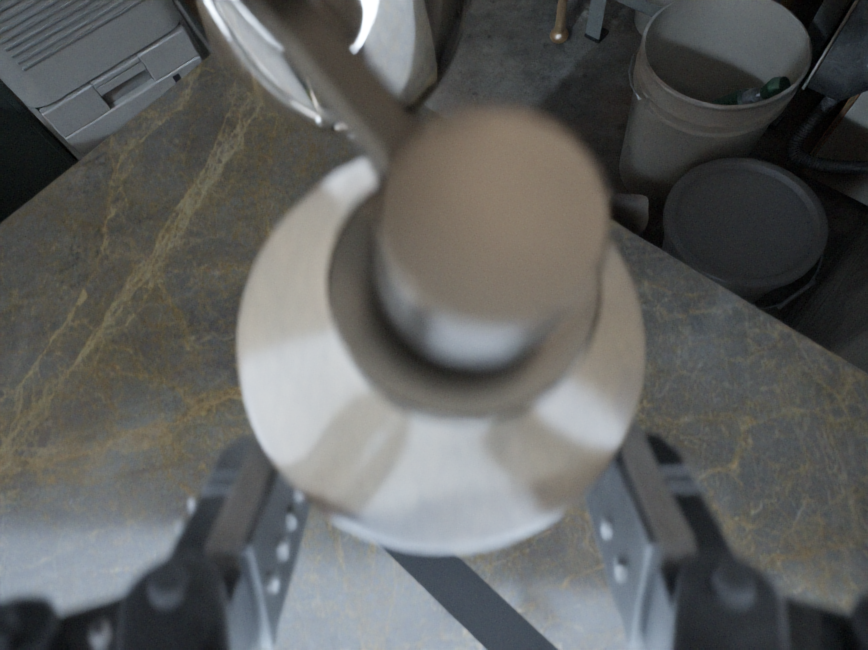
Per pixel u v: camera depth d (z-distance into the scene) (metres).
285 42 0.053
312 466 0.091
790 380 0.399
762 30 1.245
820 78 1.113
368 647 0.360
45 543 0.403
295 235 0.097
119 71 1.392
